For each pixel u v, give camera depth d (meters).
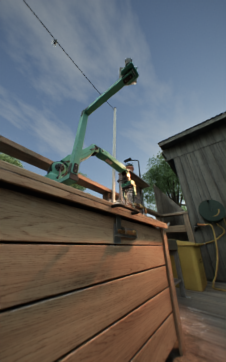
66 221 0.336
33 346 0.221
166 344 0.524
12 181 0.243
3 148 0.809
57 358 0.241
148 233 0.689
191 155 2.716
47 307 0.252
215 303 1.116
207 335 0.712
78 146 0.547
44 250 0.276
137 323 0.430
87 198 0.382
